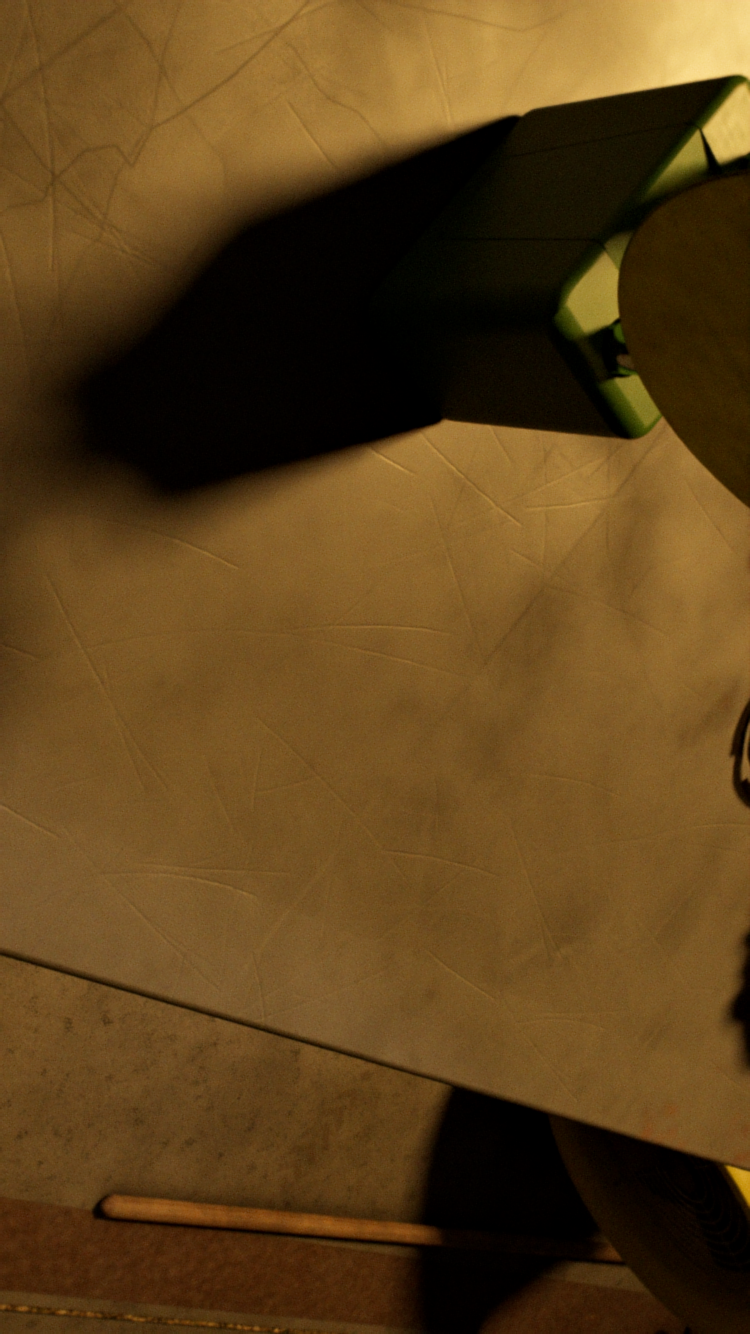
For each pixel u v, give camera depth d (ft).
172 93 0.426
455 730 0.585
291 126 0.454
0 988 3.531
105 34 0.408
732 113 0.410
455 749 0.588
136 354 0.445
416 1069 0.637
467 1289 5.173
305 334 0.481
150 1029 3.870
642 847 0.689
